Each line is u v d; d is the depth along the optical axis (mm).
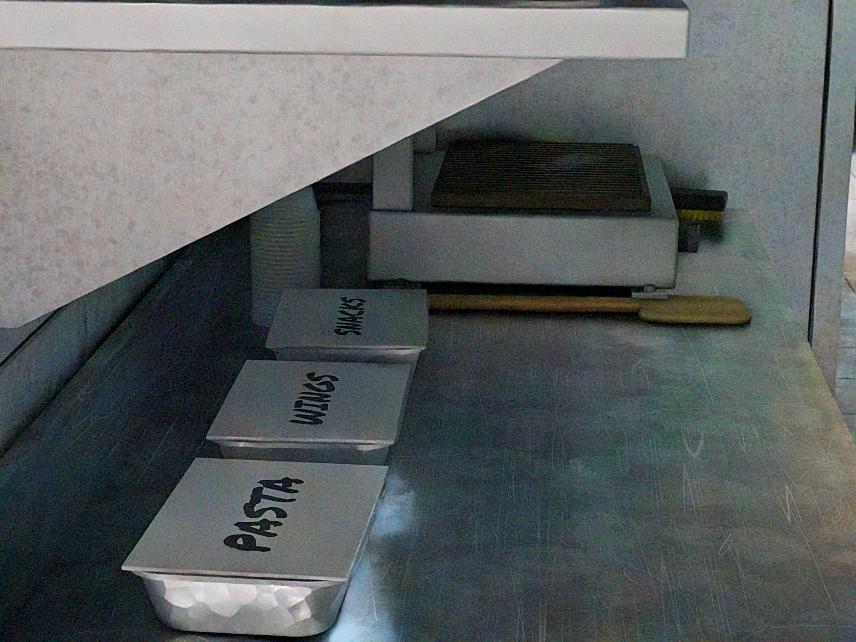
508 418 1617
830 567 1298
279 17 1018
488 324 1919
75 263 1147
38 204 1138
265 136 1116
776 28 2467
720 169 2525
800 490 1447
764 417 1625
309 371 1571
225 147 1120
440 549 1325
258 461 1349
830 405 1660
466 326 1911
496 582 1268
